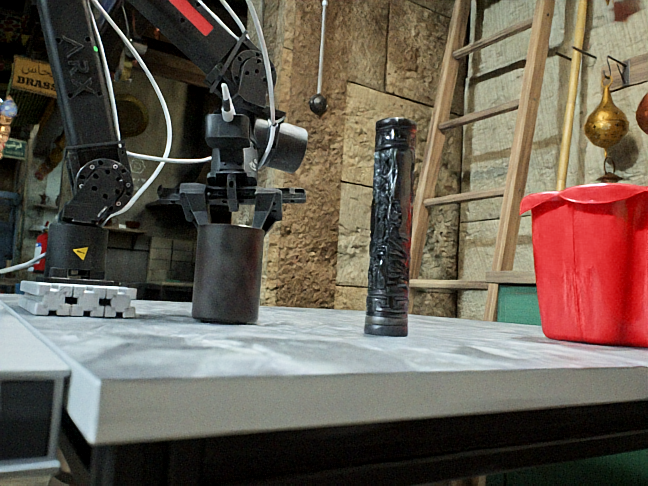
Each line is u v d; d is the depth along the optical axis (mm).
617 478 1092
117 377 207
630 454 1076
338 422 254
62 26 616
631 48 1629
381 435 279
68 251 602
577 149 1741
